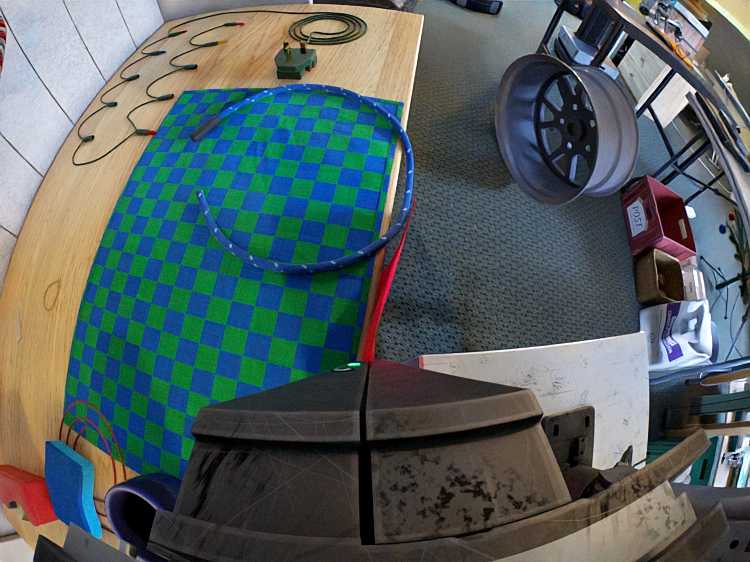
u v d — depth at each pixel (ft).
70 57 0.760
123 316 0.765
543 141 4.005
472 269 3.546
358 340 0.798
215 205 0.891
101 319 0.754
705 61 5.832
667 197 3.589
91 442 0.625
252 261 0.820
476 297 3.448
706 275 3.919
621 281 3.658
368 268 0.858
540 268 3.613
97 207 0.876
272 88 1.031
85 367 0.700
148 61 1.171
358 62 1.143
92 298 0.770
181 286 0.809
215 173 0.927
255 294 0.817
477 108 4.408
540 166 3.944
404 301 3.387
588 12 4.003
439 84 4.531
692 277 3.208
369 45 1.195
